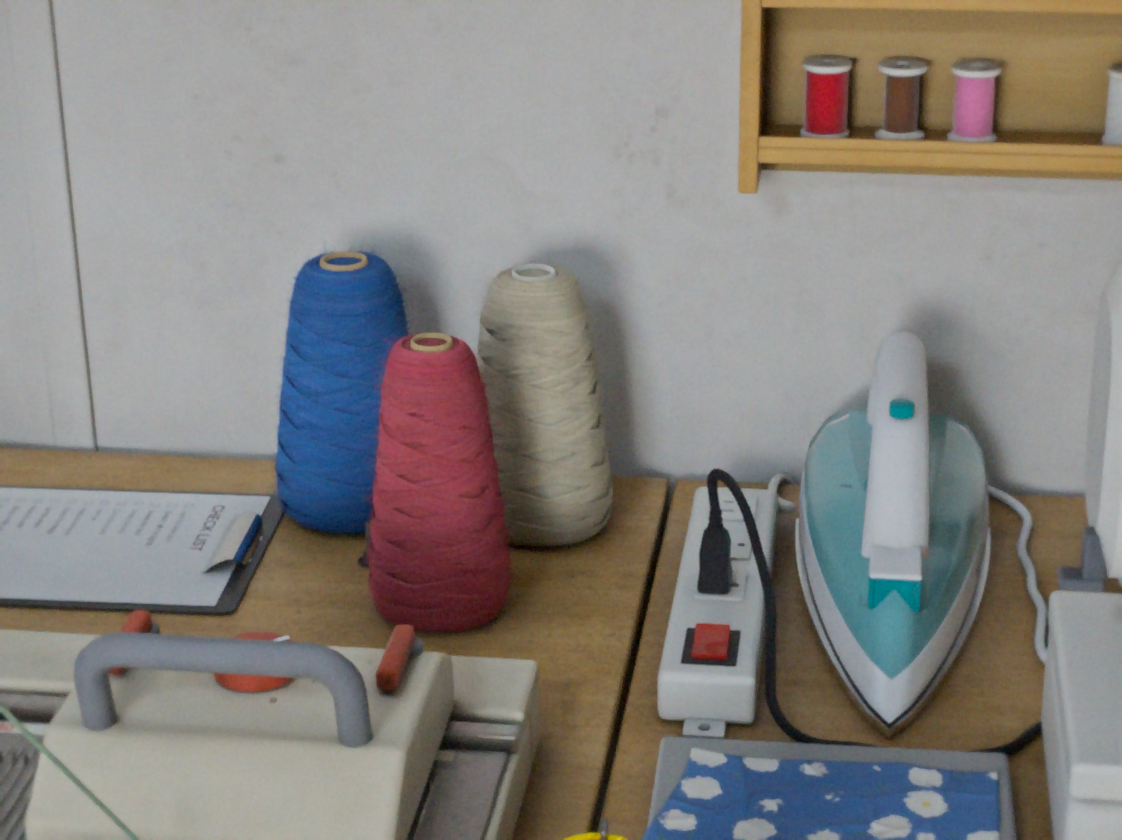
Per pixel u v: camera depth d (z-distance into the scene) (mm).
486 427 1294
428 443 1276
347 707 1015
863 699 1231
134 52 1470
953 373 1478
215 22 1454
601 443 1413
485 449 1293
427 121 1461
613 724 1228
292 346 1416
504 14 1426
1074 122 1392
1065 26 1369
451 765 1113
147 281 1532
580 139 1451
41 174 1507
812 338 1482
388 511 1296
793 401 1501
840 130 1383
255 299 1527
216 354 1547
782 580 1376
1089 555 1033
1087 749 1028
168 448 1580
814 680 1265
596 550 1416
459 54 1440
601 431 1414
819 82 1370
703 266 1473
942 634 1258
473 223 1484
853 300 1468
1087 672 1092
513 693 1157
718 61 1419
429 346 1272
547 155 1458
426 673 1089
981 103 1360
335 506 1423
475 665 1184
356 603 1356
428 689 1079
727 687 1210
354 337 1392
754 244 1463
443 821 1068
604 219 1470
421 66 1447
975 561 1334
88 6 1462
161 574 1387
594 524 1416
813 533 1352
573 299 1375
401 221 1490
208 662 1010
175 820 1018
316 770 1024
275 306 1527
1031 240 1436
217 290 1528
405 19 1436
